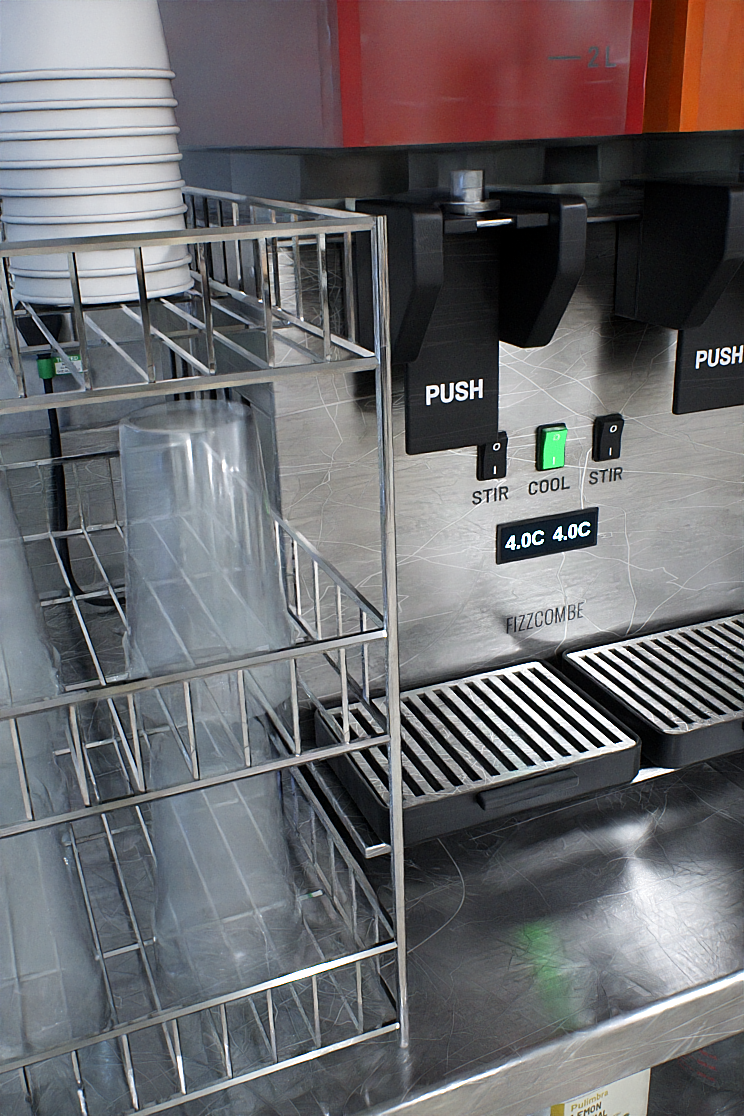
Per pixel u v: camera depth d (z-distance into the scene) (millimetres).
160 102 487
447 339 574
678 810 640
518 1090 481
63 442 931
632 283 635
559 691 683
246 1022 500
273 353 352
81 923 567
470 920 558
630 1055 503
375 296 358
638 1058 506
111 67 466
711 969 520
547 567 706
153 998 516
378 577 660
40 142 473
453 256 559
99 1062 481
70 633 898
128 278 499
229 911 571
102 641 881
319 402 606
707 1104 1238
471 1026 493
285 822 643
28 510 940
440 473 652
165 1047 488
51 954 546
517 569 698
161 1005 493
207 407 754
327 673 670
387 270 355
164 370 882
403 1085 464
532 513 687
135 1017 505
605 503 706
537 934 547
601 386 674
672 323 607
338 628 467
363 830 594
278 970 530
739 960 525
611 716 645
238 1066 477
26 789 372
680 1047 515
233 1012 506
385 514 386
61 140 471
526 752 614
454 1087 465
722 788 659
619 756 610
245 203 485
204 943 550
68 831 642
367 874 595
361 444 625
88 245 318
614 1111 1142
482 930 551
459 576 683
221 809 657
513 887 581
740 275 630
